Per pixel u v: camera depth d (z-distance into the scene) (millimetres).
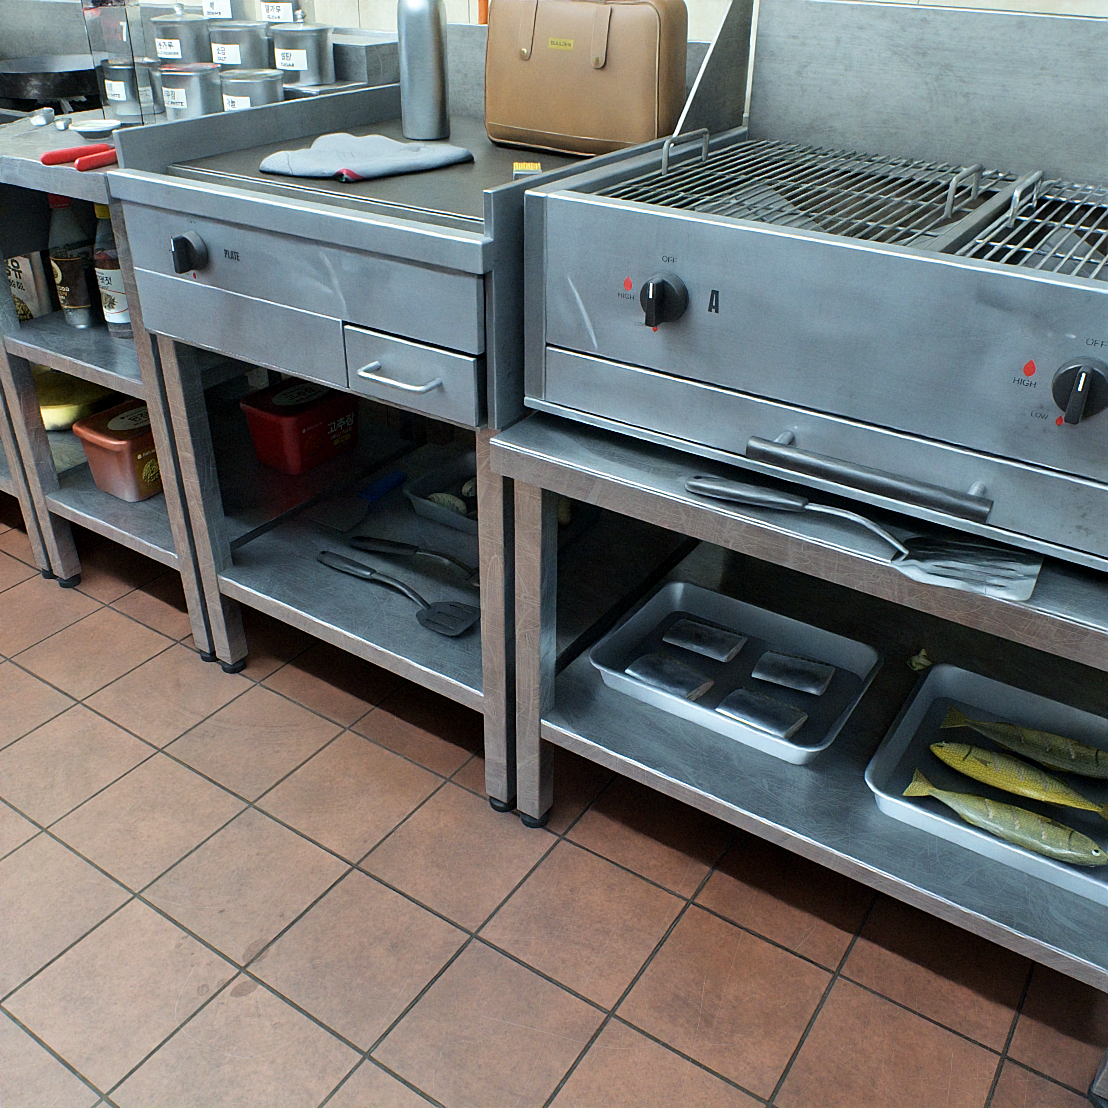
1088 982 1061
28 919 1320
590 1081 1148
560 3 1348
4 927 1309
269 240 1223
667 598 1565
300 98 1618
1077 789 1262
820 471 940
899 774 1283
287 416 1868
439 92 1514
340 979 1255
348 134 1479
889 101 1264
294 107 1536
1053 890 1130
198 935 1306
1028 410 869
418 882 1385
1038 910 1107
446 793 1526
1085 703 1404
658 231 989
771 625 1508
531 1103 1126
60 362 1646
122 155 1329
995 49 1177
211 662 1783
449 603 1581
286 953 1286
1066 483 875
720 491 1028
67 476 1960
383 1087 1139
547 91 1394
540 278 1087
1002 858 1154
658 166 1212
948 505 886
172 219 1304
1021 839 1163
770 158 1271
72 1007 1214
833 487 1002
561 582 1645
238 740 1617
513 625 1340
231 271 1284
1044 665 1476
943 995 1245
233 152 1455
